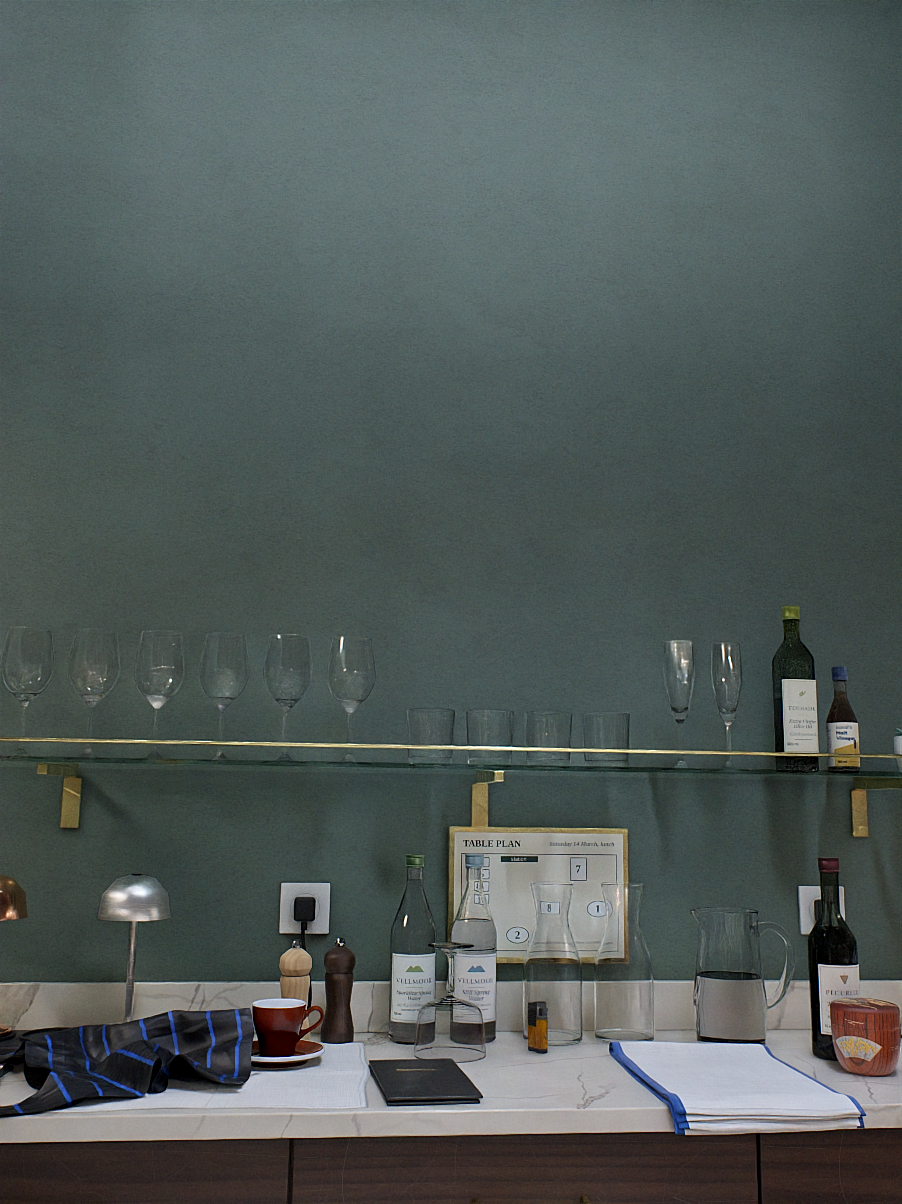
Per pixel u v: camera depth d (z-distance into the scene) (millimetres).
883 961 2030
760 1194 1459
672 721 2065
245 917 1923
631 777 2038
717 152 2282
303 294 2132
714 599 2115
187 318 2099
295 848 1952
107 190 2126
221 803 1952
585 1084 1556
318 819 1965
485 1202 1417
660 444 2158
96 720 1954
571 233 2215
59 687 1957
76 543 2003
